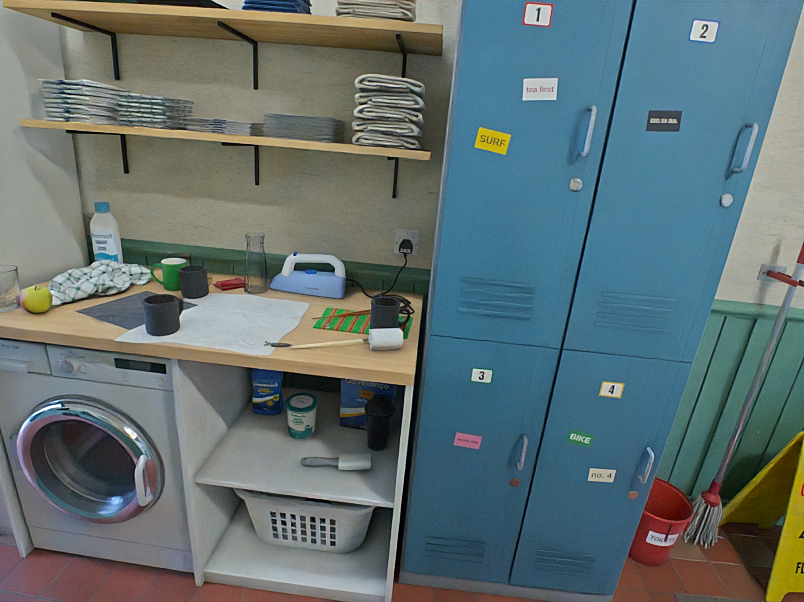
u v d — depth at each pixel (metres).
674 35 0.937
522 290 1.143
